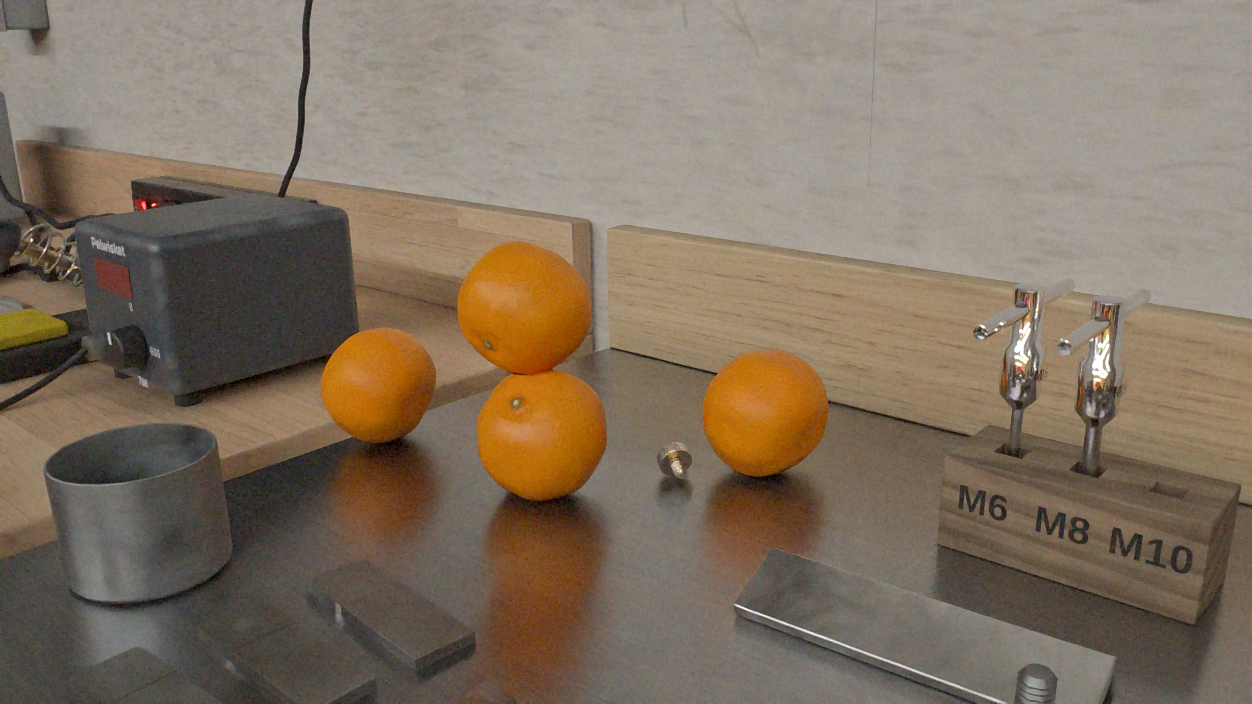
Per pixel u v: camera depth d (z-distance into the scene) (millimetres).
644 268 665
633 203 689
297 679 344
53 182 1262
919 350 552
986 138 525
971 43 518
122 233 593
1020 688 263
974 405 539
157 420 587
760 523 457
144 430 441
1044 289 402
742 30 603
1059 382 506
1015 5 500
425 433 562
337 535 452
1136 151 480
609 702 338
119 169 1131
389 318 781
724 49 614
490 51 742
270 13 912
